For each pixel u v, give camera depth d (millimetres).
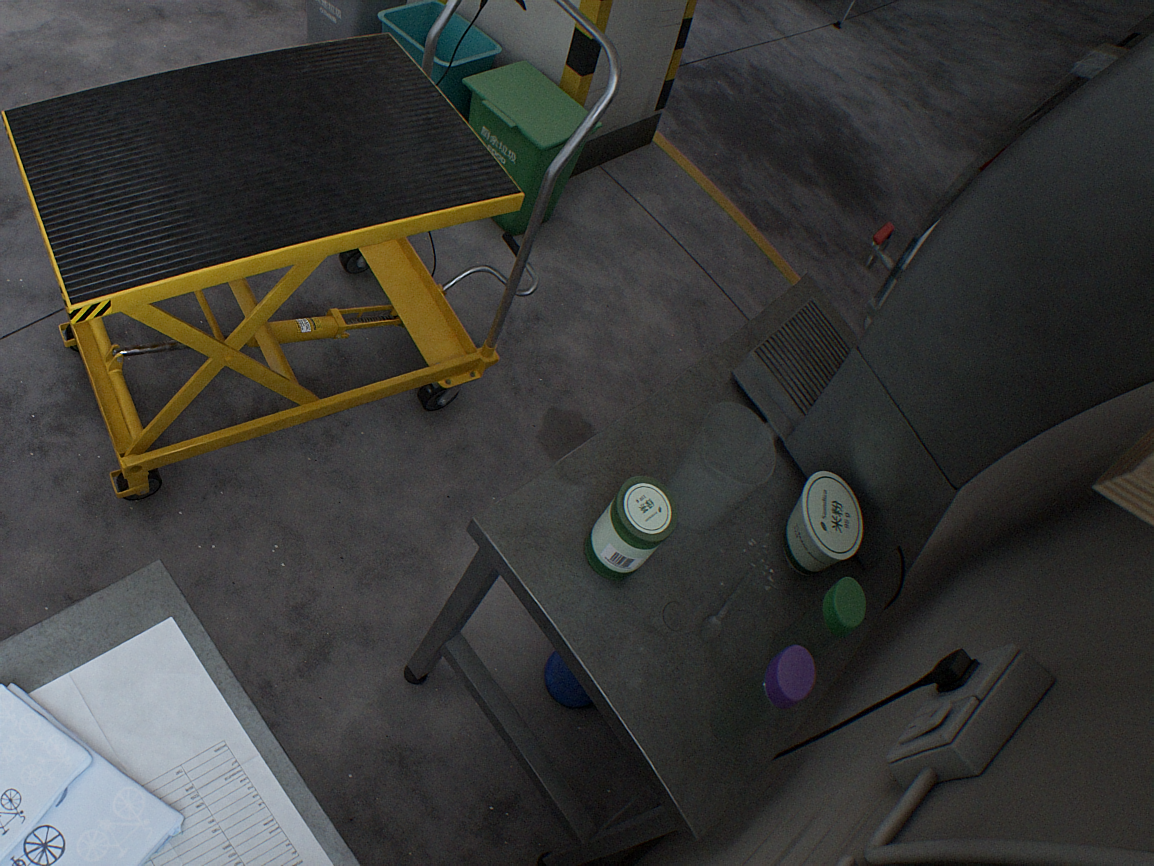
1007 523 914
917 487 861
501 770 1507
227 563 1727
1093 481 814
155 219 1303
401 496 1788
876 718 794
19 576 1721
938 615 876
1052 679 520
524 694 1577
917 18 3109
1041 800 423
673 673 981
